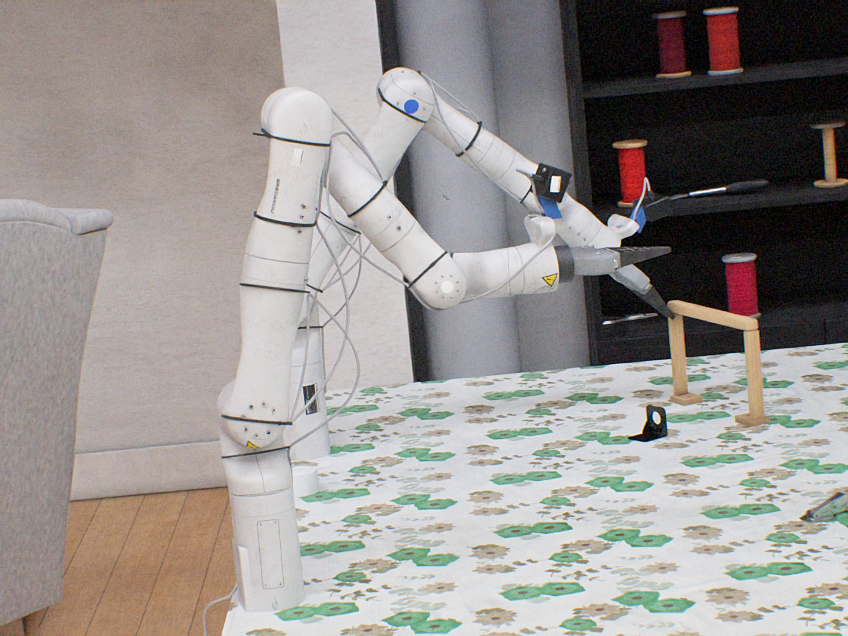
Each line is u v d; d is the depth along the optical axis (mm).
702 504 3806
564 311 5991
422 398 4743
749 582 3391
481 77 5589
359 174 3449
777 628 3186
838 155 5904
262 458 3480
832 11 5839
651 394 4586
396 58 5876
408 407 4678
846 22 5844
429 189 5627
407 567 3624
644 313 5892
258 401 3406
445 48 5544
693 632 3203
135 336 7101
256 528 3453
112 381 7126
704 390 4576
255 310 3396
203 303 7081
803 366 4695
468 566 3598
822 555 3482
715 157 5907
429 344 5742
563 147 5915
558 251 3527
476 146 4269
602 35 5853
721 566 3477
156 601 6095
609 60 5864
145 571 6371
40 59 6951
